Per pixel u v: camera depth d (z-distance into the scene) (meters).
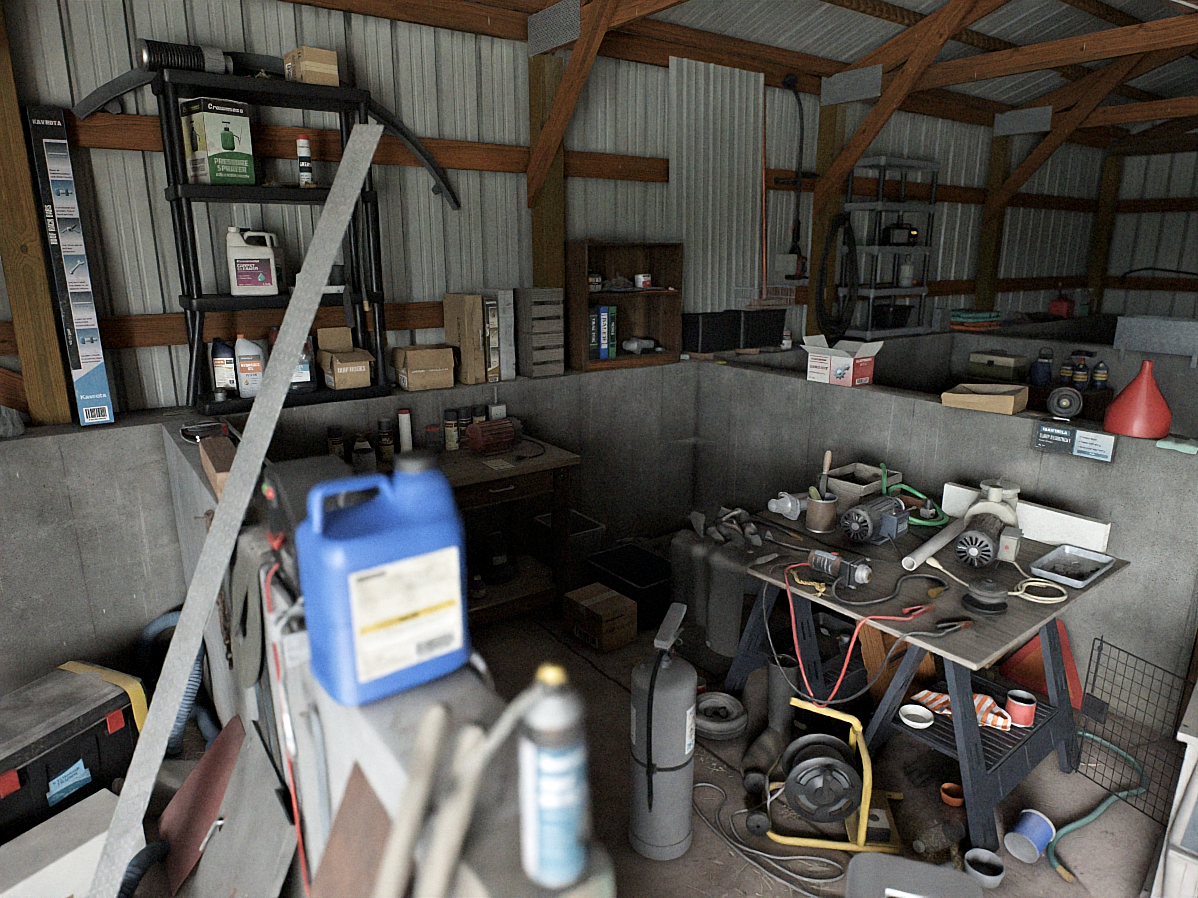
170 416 3.211
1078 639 3.154
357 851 1.148
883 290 5.794
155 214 3.292
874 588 2.427
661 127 4.747
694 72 4.756
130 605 3.174
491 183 4.161
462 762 0.870
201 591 1.913
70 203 2.940
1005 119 6.738
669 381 4.691
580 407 4.335
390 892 0.895
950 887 1.676
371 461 3.351
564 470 3.710
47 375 3.022
